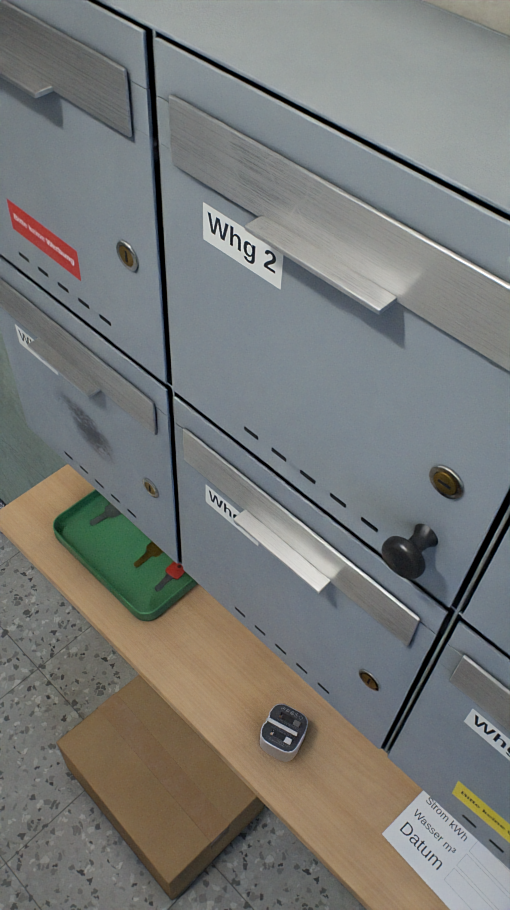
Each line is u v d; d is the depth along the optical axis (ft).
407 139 1.273
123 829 5.100
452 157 1.246
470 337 1.318
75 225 2.108
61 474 3.766
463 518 1.622
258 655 3.239
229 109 1.448
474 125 1.309
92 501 3.647
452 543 1.696
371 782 2.945
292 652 2.682
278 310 1.678
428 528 1.723
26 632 6.436
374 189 1.308
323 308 1.570
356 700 2.522
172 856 4.946
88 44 1.638
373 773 2.966
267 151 1.418
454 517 1.641
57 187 2.064
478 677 1.893
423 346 1.429
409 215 1.286
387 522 1.830
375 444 1.696
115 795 5.156
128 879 5.355
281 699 3.128
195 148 1.554
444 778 2.376
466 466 1.526
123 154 1.768
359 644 2.285
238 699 3.121
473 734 2.097
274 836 5.560
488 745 2.072
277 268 1.600
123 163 1.787
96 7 1.557
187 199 1.691
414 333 1.427
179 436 2.374
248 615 2.784
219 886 5.352
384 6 1.582
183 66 1.472
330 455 1.845
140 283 2.032
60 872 5.365
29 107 1.943
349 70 1.410
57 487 3.719
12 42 1.809
